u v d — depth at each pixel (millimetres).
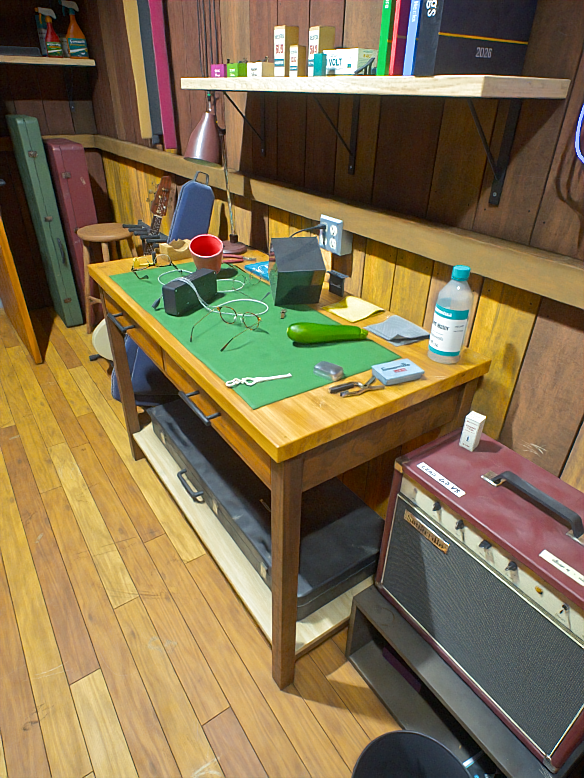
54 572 1606
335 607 1359
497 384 1196
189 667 1351
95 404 2456
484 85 762
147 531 1762
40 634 1424
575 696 828
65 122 3090
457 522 935
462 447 1071
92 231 2796
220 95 1855
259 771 1149
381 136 1272
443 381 1049
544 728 910
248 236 1985
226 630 1446
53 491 1926
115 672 1336
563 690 846
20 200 3138
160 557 1665
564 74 884
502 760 946
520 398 1152
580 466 1078
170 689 1301
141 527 1777
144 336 1409
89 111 3136
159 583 1578
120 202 3247
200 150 1536
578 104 879
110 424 2314
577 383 1028
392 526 1125
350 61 1080
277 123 1620
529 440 1165
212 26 1767
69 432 2254
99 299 3112
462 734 1207
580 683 811
